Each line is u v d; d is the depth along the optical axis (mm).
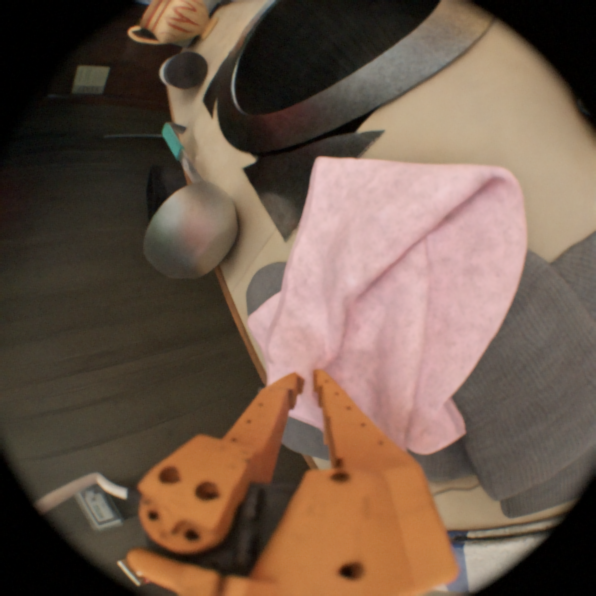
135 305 1004
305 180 130
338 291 87
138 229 1227
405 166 75
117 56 693
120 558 249
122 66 828
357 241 83
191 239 140
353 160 98
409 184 67
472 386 68
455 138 69
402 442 70
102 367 740
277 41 169
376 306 95
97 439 557
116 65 775
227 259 214
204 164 236
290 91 241
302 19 141
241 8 152
